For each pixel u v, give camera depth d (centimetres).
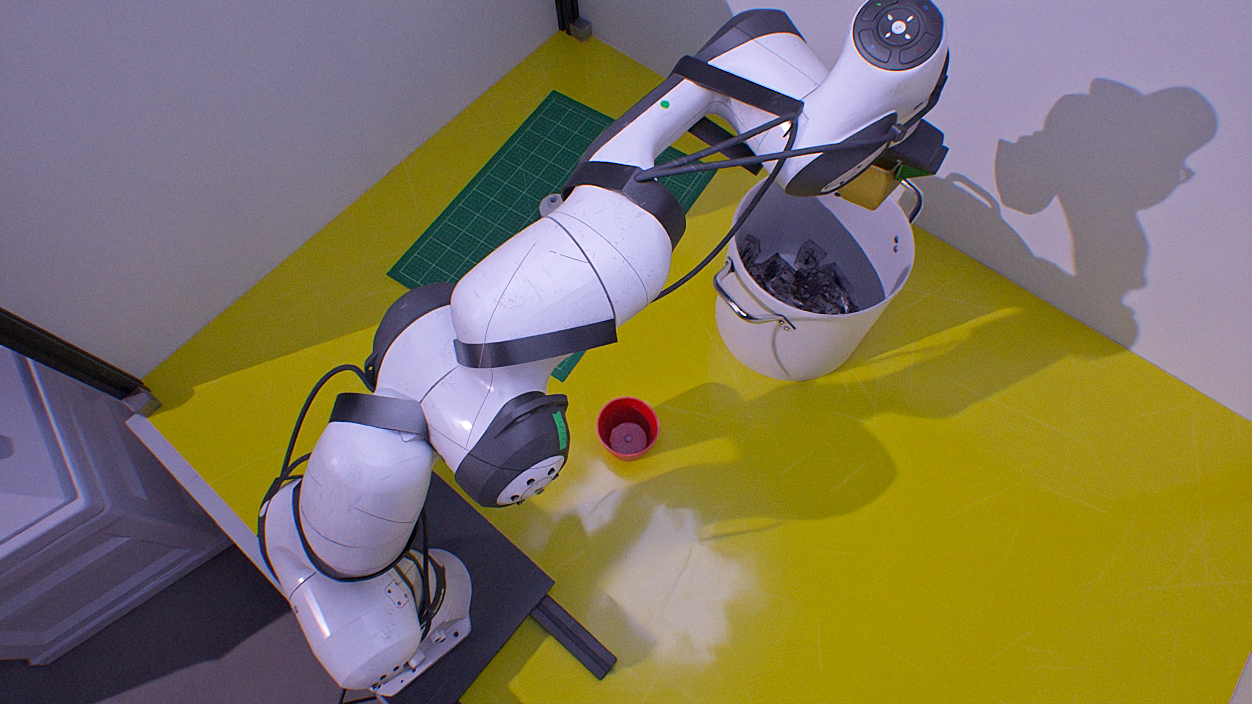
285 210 129.3
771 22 57.4
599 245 49.3
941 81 61.3
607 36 157.8
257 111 112.3
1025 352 124.1
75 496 134.5
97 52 88.9
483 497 53.1
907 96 54.3
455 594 98.9
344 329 129.4
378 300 131.9
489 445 51.4
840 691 101.7
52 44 84.5
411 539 67.3
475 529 108.5
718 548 110.8
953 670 102.5
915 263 132.6
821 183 58.0
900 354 124.6
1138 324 118.4
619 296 50.5
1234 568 107.7
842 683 102.2
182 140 105.1
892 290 106.9
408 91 136.0
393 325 56.5
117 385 119.0
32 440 138.1
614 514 113.5
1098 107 95.6
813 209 119.1
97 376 114.7
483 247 136.2
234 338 129.2
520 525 113.1
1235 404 117.2
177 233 114.0
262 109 112.8
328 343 128.3
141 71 94.5
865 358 124.4
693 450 117.9
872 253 117.1
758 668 103.3
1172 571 107.7
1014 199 116.4
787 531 111.7
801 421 119.6
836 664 103.3
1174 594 106.3
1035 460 115.7
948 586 107.6
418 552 92.3
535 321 48.4
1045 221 115.5
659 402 121.7
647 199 51.2
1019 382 121.7
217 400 123.9
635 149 53.8
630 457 109.1
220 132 109.3
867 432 118.5
